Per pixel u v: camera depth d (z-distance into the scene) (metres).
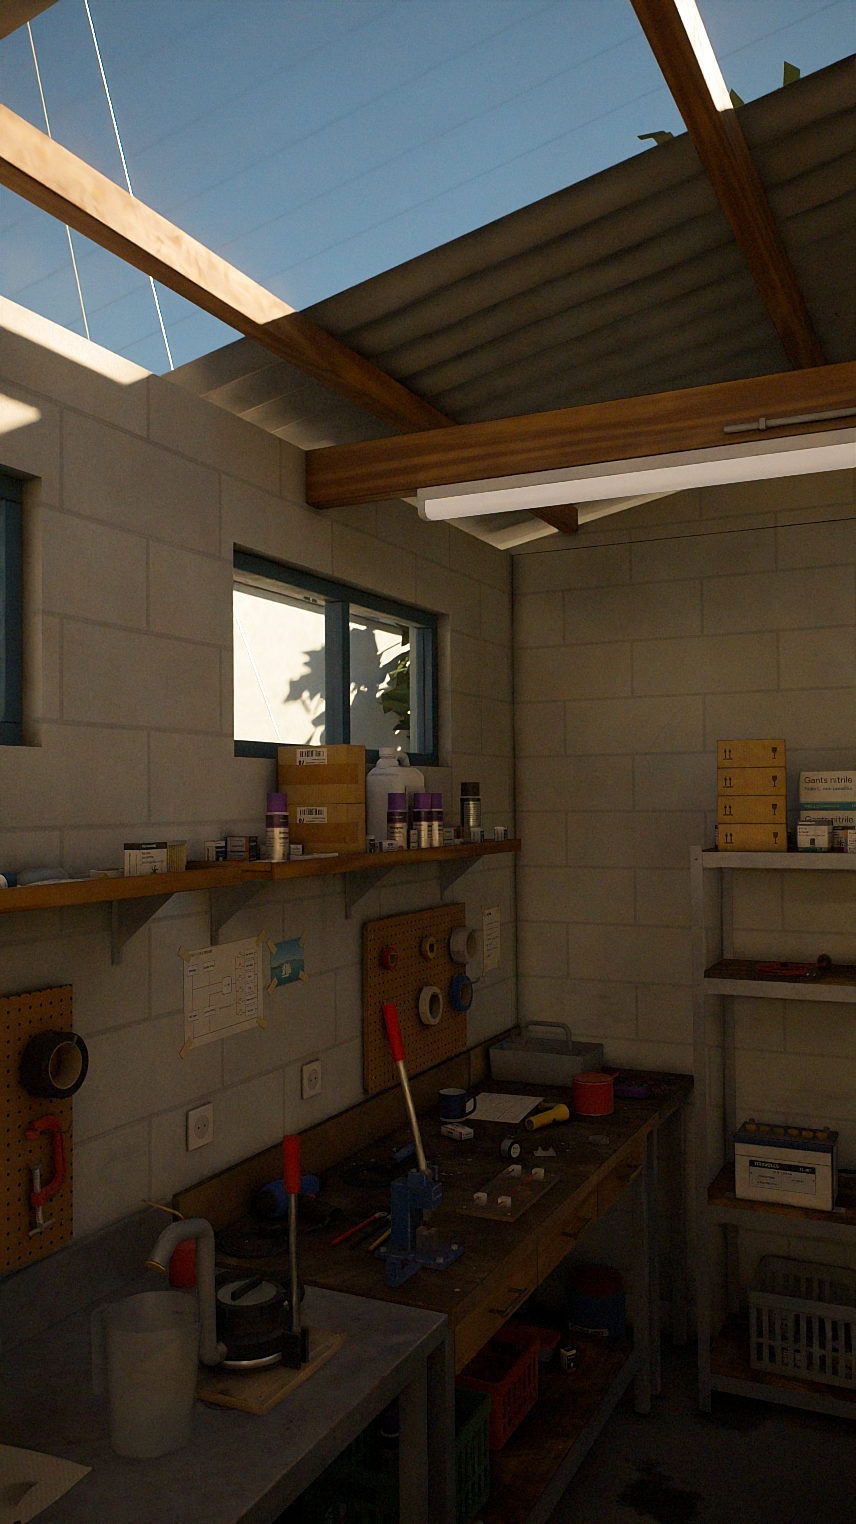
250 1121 2.675
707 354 3.126
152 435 2.406
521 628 4.222
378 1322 2.079
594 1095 3.419
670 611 3.983
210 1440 1.700
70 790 2.169
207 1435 1.714
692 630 3.949
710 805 3.910
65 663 2.164
